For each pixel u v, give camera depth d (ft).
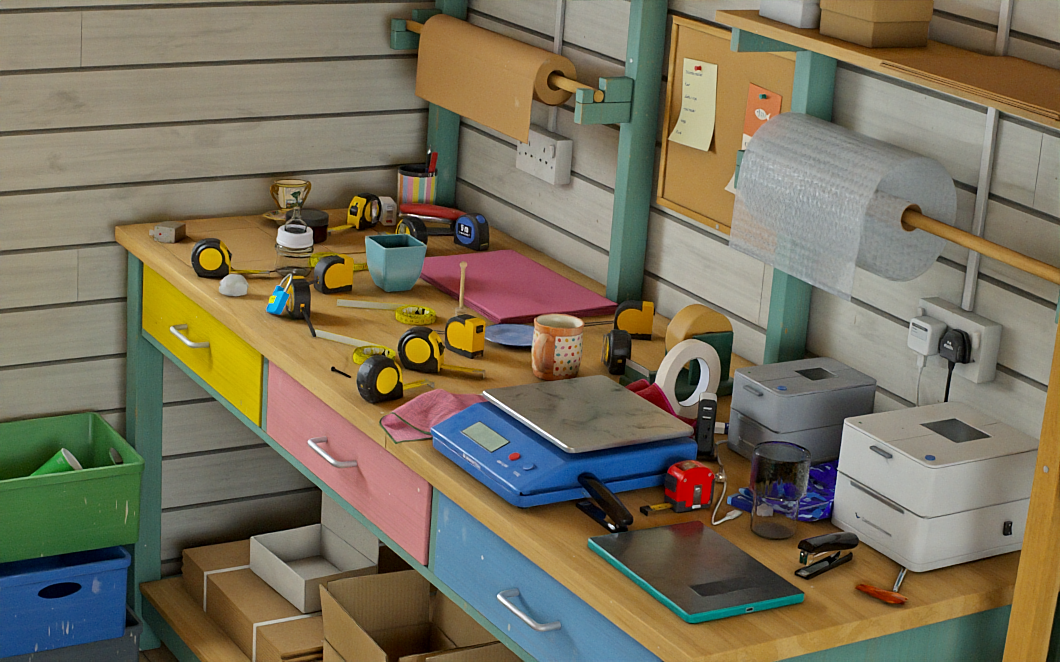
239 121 13.616
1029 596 8.008
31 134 12.862
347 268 12.029
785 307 10.762
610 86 11.700
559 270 12.846
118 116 13.140
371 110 14.111
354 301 11.768
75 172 13.099
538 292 12.179
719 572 8.496
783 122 10.870
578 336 10.734
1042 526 7.910
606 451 9.258
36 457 13.283
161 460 13.475
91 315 13.463
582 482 9.100
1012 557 8.968
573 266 12.929
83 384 13.582
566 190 12.913
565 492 9.128
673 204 11.809
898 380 10.322
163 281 12.631
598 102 11.710
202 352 12.165
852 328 10.602
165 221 12.860
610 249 12.159
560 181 12.831
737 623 8.132
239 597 12.942
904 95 10.065
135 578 13.636
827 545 8.630
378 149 14.233
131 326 13.174
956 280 9.872
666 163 11.858
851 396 9.828
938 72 8.661
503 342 11.270
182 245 12.713
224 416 14.227
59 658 12.738
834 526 9.173
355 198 13.357
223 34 13.355
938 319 9.841
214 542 14.489
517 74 12.160
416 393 10.455
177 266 12.301
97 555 13.114
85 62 12.907
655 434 9.336
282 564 12.929
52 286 13.252
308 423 10.912
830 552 8.691
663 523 9.065
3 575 13.456
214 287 11.946
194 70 13.324
